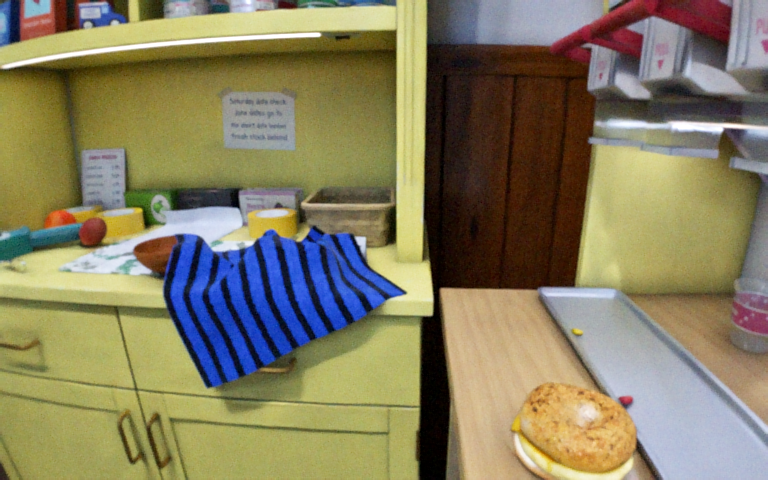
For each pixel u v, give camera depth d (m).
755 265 0.637
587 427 0.322
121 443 0.774
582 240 0.680
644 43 0.411
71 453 0.797
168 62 1.039
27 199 0.950
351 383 0.693
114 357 0.705
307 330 0.639
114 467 0.797
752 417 0.355
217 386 0.709
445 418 1.335
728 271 0.670
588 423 0.343
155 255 0.662
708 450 0.336
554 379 0.463
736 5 0.269
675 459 0.331
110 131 1.097
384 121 1.061
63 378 0.729
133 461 0.735
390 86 1.036
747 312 0.485
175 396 0.720
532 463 0.330
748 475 0.300
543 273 1.177
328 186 1.116
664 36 0.377
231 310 0.642
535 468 0.325
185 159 1.112
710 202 0.638
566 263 1.166
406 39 0.681
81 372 0.721
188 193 1.048
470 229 1.151
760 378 0.438
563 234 1.143
